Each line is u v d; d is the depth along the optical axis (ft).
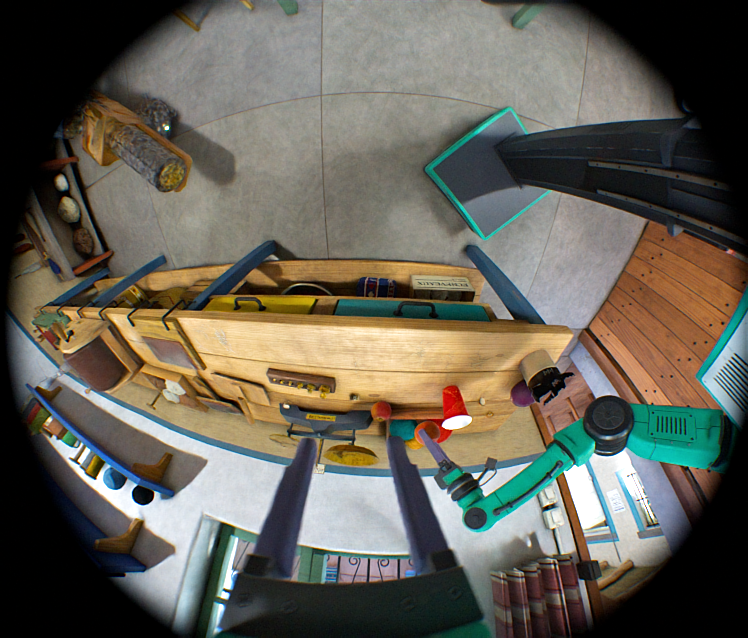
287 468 0.347
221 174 2.726
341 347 1.631
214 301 1.979
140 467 1.411
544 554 1.265
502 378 1.856
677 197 0.432
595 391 4.105
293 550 0.198
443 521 1.799
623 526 4.234
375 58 1.737
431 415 2.089
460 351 1.626
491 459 1.227
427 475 2.278
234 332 1.586
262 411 2.487
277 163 2.733
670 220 0.539
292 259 3.855
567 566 0.935
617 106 1.468
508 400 2.131
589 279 3.737
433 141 2.534
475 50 1.529
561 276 3.783
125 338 1.802
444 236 3.516
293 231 3.508
